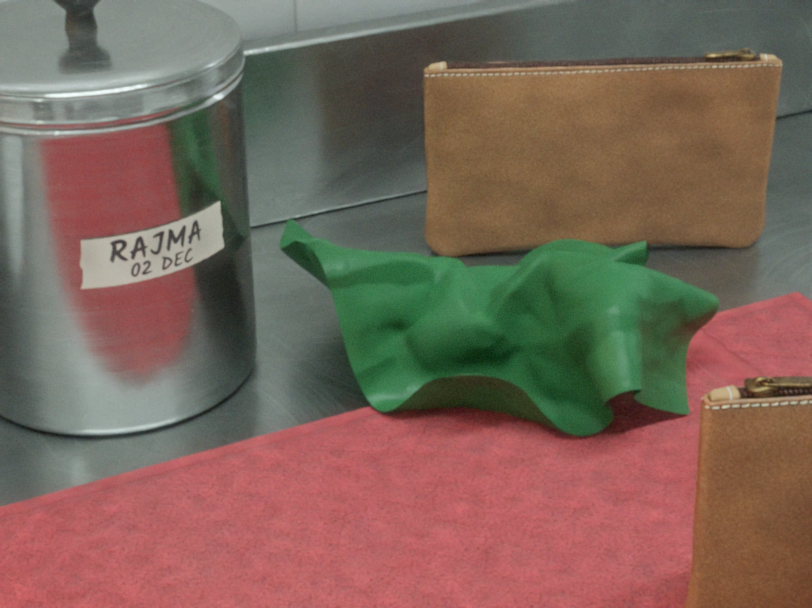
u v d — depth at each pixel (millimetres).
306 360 773
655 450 697
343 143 899
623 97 828
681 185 849
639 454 694
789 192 934
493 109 827
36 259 674
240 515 658
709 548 563
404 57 893
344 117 893
